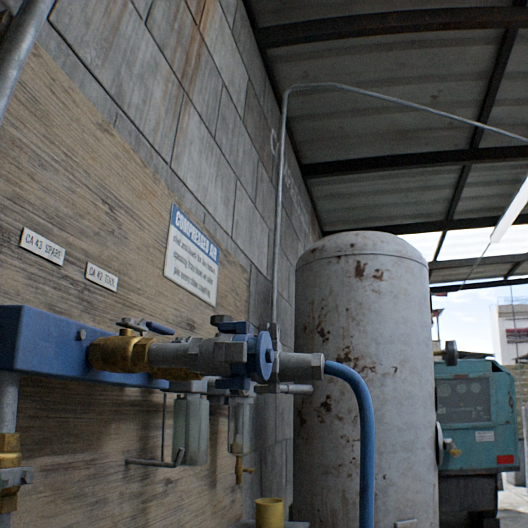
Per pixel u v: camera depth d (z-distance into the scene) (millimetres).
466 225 3799
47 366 379
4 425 334
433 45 1925
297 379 563
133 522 665
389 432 1349
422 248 4674
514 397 2829
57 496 491
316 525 1311
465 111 2427
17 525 412
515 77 2148
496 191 3453
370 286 1478
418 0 1673
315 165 2778
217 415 1114
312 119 2445
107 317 652
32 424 466
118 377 505
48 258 513
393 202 3618
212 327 1115
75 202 574
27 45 355
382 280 1491
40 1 365
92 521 556
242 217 1478
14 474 313
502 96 2341
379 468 1310
